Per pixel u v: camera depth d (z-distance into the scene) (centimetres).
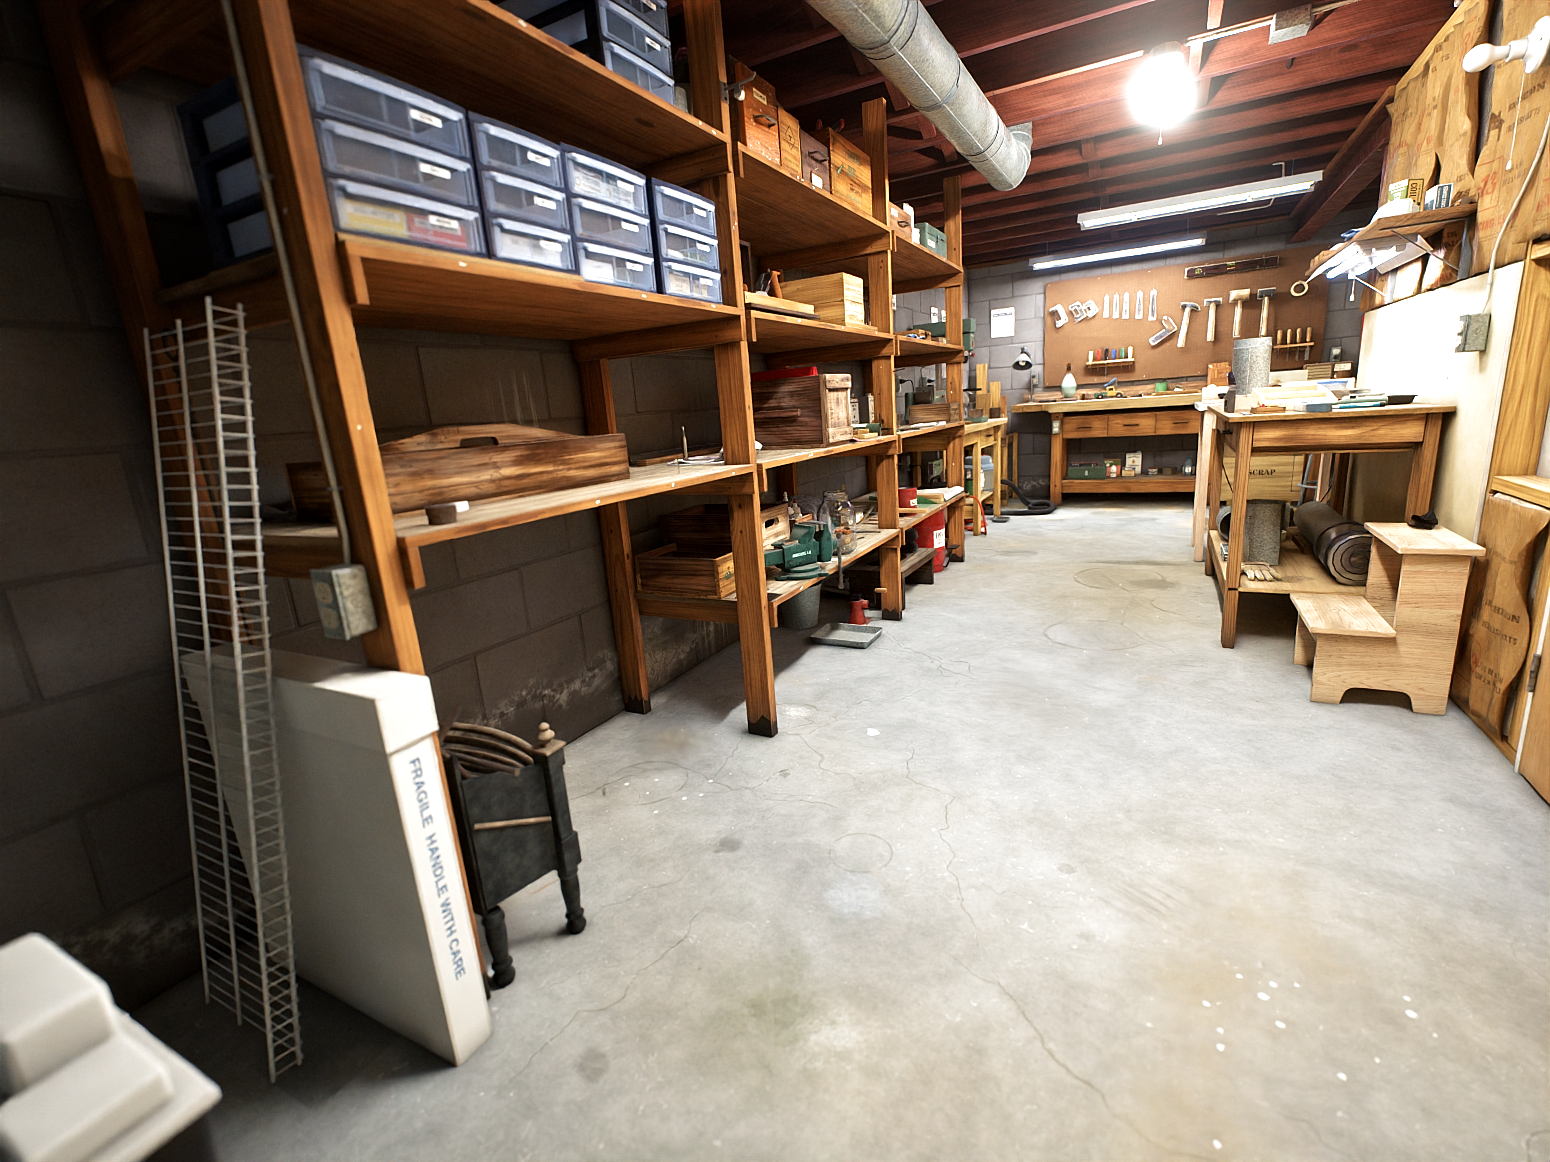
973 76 278.5
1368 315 314.7
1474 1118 94.3
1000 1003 117.4
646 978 128.0
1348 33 255.0
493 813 124.2
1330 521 286.3
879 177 281.2
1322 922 129.5
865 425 303.1
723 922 140.7
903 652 283.4
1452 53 236.7
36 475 114.5
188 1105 50.1
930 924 136.1
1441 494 223.7
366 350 160.9
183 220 130.0
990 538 492.8
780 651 295.0
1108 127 328.3
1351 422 230.0
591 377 217.0
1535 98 179.3
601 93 145.0
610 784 197.3
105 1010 53.1
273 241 97.1
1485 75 212.9
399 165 113.2
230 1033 122.7
